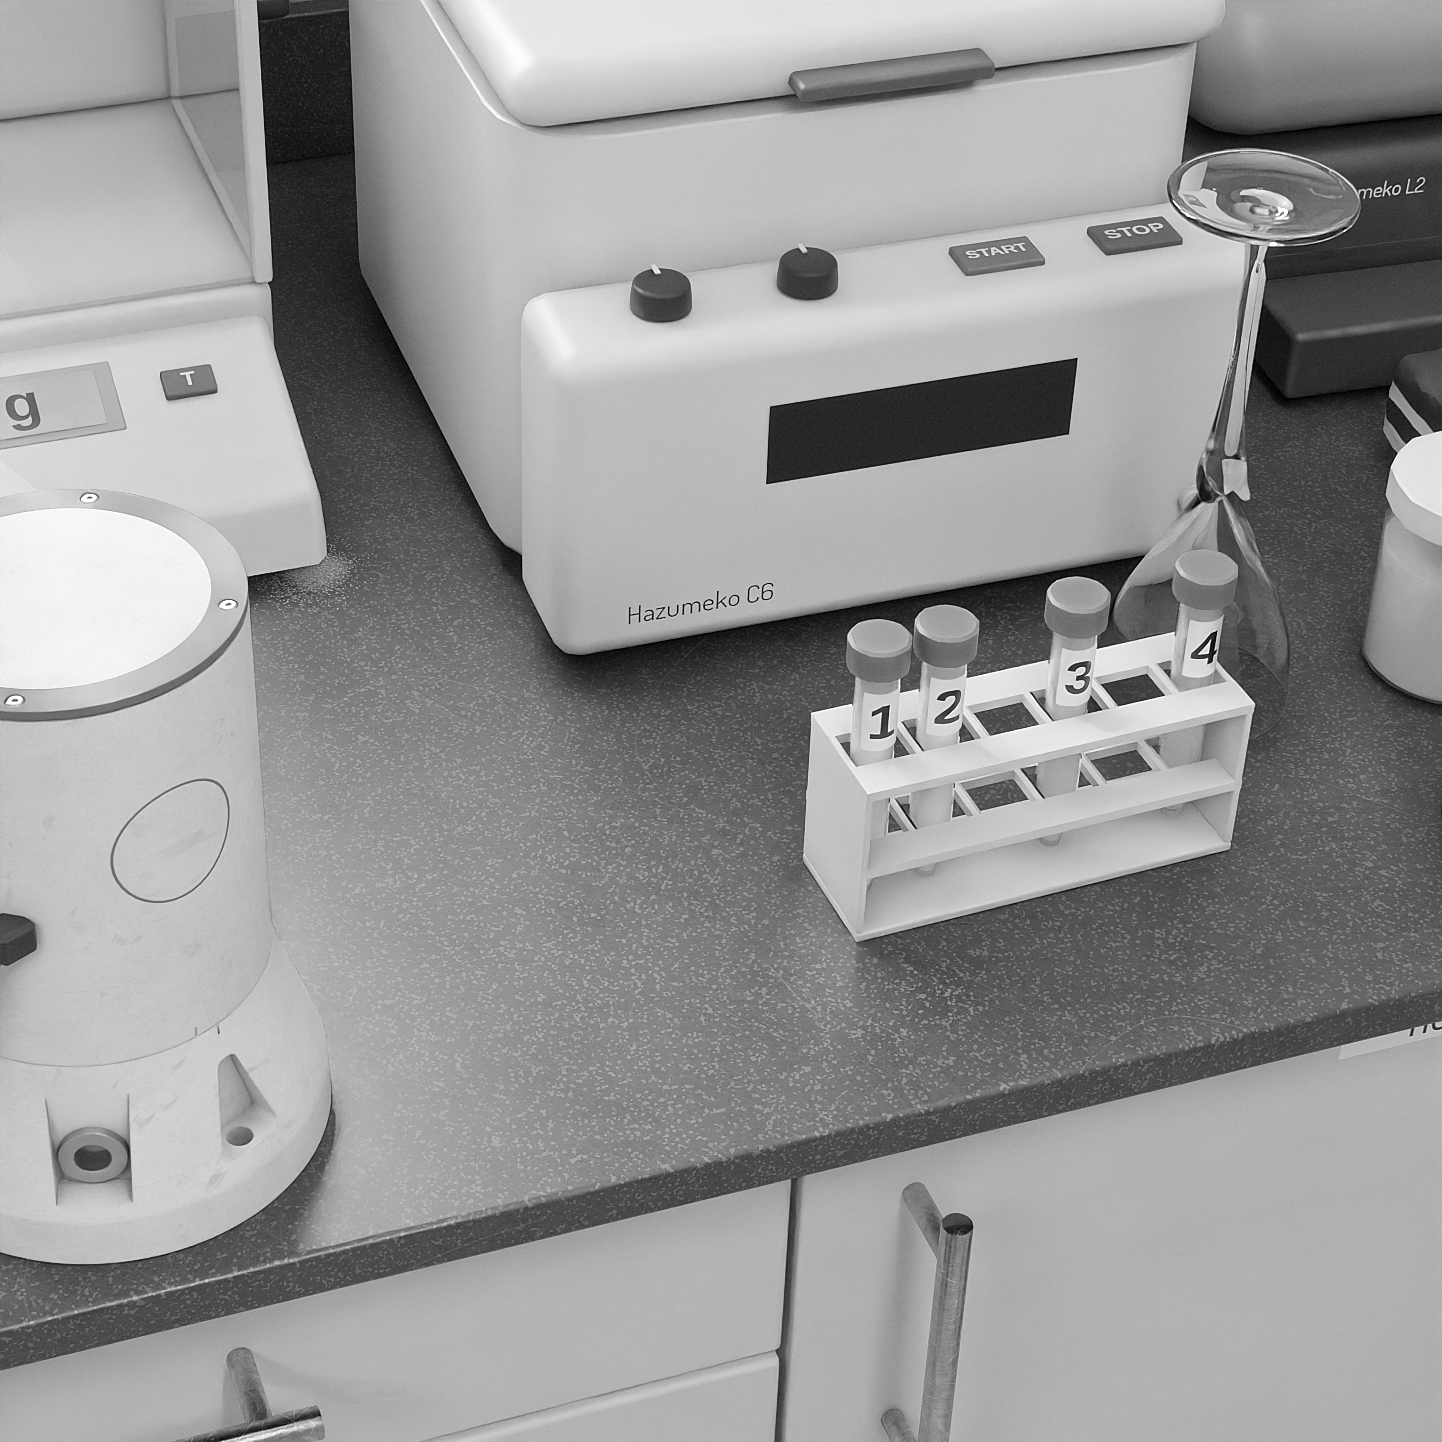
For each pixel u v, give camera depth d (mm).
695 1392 1241
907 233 1296
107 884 972
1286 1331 1353
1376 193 1485
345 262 1563
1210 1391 1360
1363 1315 1365
